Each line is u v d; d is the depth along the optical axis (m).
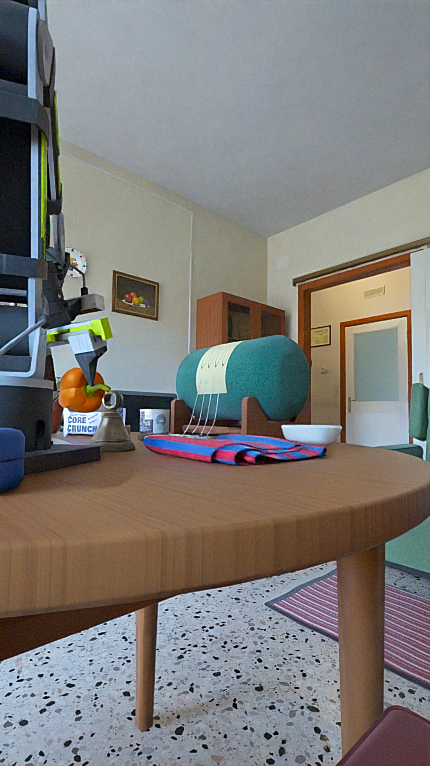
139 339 3.242
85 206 2.962
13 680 1.141
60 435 0.861
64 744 0.924
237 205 3.738
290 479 0.313
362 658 0.544
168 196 3.497
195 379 0.818
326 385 5.689
